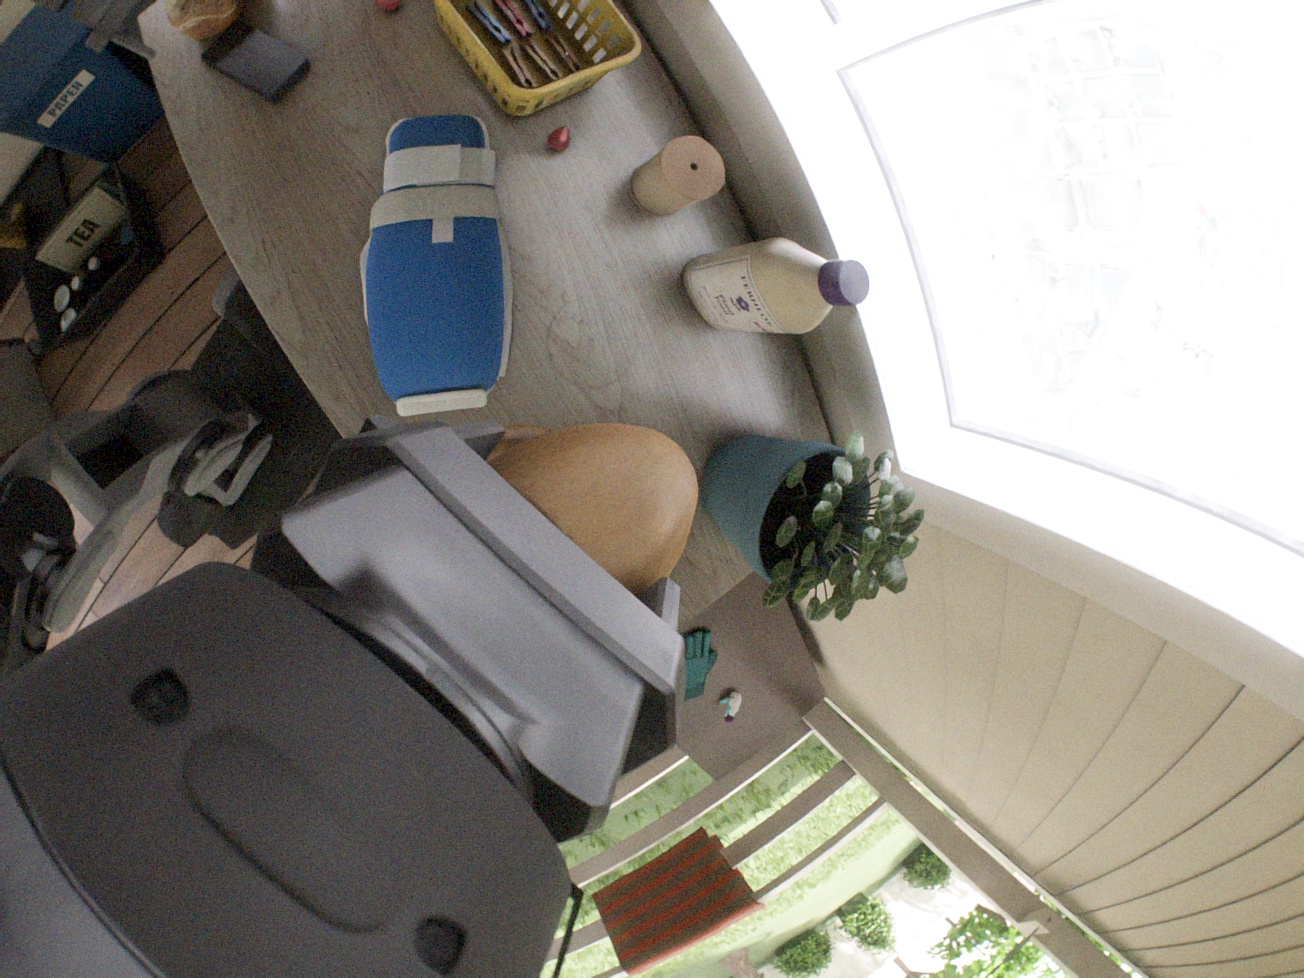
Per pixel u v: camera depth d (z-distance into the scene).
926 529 0.599
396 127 0.321
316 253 0.348
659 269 0.492
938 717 0.892
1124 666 0.335
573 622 0.104
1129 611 0.306
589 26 0.326
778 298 0.384
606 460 0.190
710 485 0.569
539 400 0.488
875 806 1.223
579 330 0.481
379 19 0.270
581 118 0.401
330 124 0.303
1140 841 0.332
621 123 0.418
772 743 1.651
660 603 0.165
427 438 0.110
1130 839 0.356
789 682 1.369
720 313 0.483
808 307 0.370
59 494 0.230
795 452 0.468
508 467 0.174
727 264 0.415
